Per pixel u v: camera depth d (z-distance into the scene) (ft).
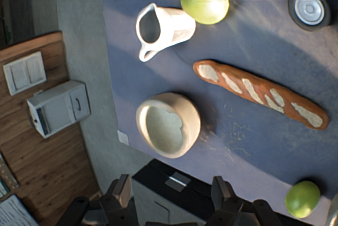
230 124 1.225
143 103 1.269
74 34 5.478
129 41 1.448
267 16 0.807
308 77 0.802
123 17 1.376
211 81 1.098
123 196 0.490
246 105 1.101
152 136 1.444
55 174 7.469
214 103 1.235
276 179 1.153
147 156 5.689
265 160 1.159
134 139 1.957
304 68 0.799
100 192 9.846
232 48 1.008
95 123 6.865
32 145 6.294
